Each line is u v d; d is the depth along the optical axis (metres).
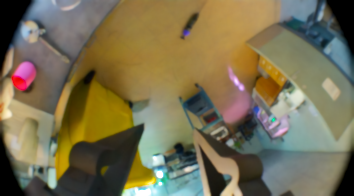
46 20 0.121
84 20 0.191
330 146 1.008
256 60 2.077
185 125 3.414
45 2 0.085
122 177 0.067
